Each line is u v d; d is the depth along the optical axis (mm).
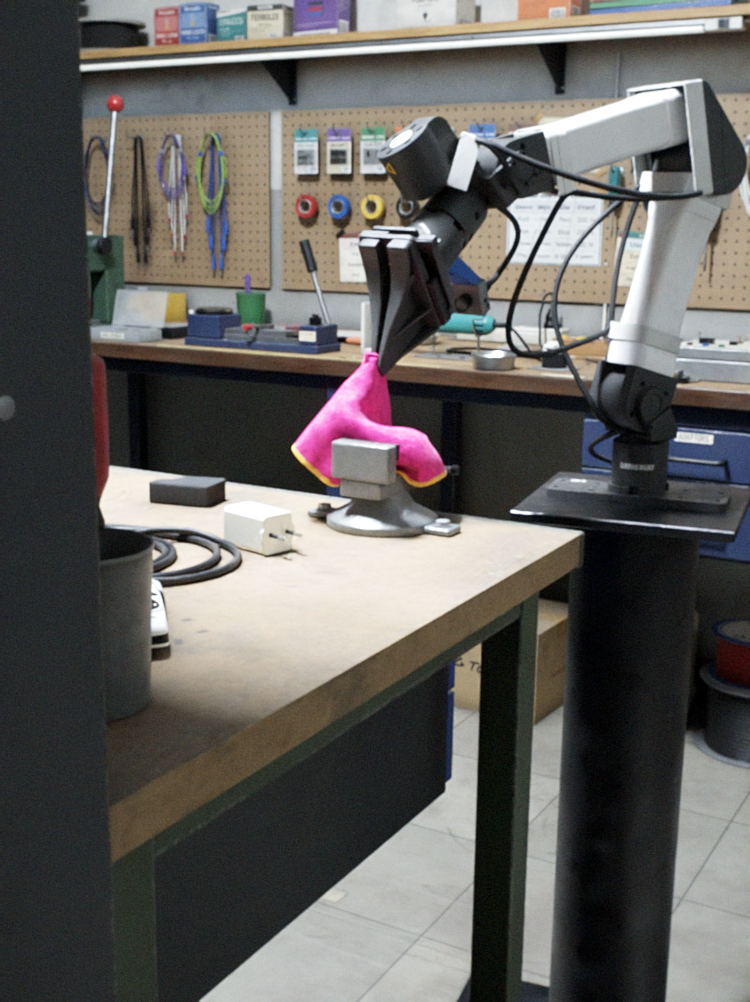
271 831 959
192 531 1079
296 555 1047
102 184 3619
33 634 534
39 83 499
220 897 908
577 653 1427
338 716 782
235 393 3538
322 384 2657
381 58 3117
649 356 1343
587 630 1408
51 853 561
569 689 1451
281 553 1053
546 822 2397
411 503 1143
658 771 1422
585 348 2658
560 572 1098
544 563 1061
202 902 889
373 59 3129
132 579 686
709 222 1348
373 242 1150
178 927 867
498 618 1071
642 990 1485
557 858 1514
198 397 3607
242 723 698
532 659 1148
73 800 570
